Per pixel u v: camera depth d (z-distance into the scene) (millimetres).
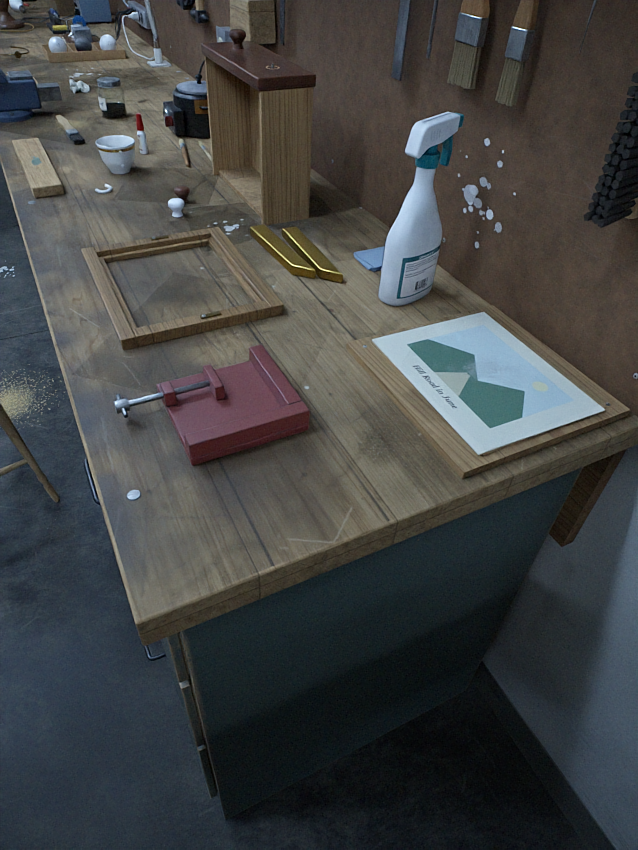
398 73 964
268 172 1073
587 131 709
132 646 1432
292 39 1291
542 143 772
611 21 645
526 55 735
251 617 690
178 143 1474
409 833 1171
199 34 1798
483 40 793
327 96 1225
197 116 1470
